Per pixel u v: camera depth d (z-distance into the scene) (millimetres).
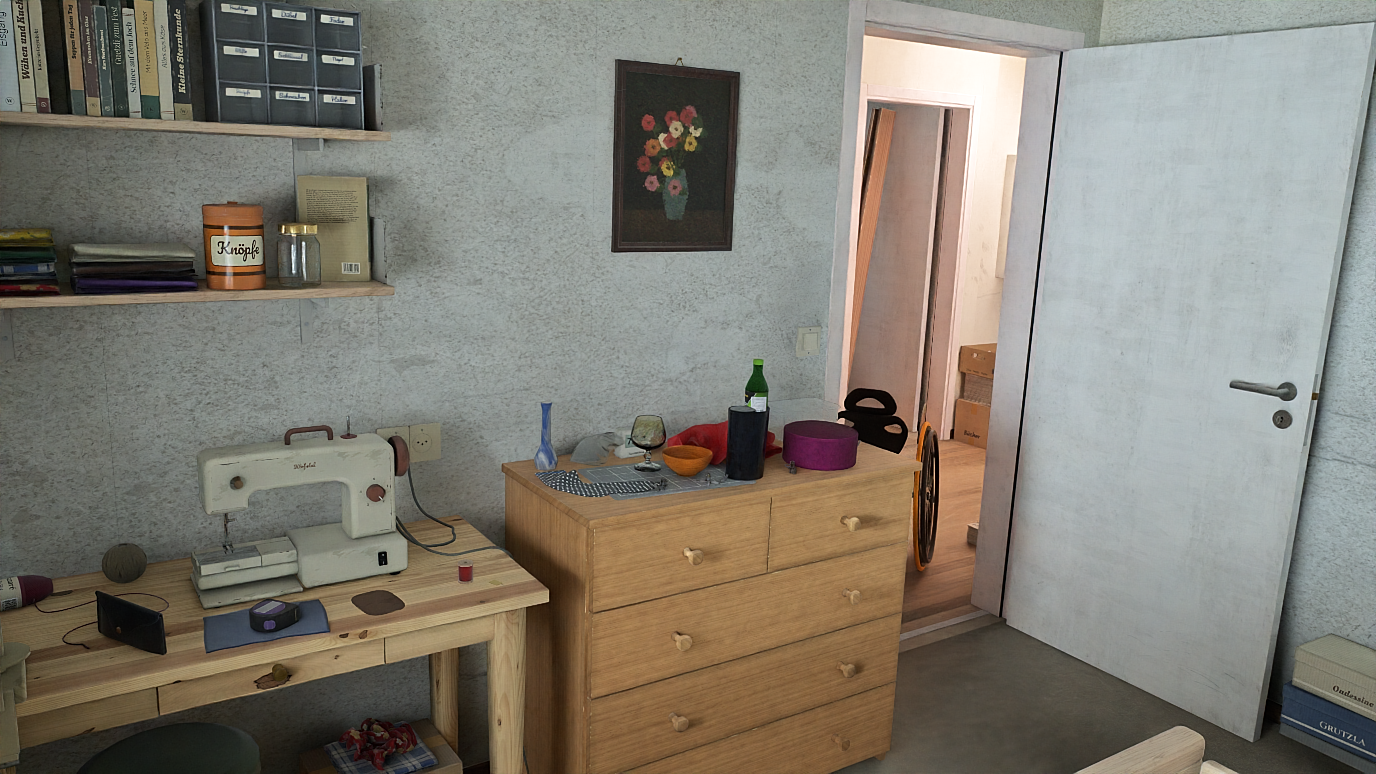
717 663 2359
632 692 2229
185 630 1762
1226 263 2876
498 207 2332
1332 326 2843
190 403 2053
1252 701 2918
